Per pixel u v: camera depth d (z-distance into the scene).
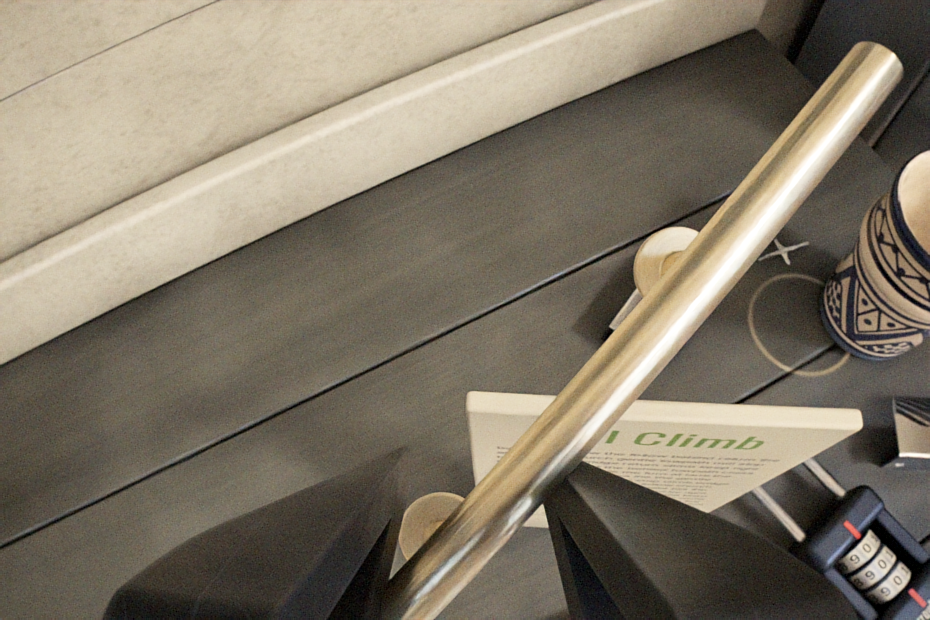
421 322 0.410
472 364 0.397
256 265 0.433
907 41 0.430
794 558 0.077
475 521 0.118
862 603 0.308
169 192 0.375
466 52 0.405
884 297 0.326
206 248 0.421
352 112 0.390
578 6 0.421
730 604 0.068
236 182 0.385
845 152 0.444
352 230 0.439
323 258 0.432
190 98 0.345
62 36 0.280
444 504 0.146
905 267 0.300
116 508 0.373
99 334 0.420
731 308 0.402
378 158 0.427
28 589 0.356
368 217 0.443
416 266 0.426
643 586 0.078
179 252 0.411
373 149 0.418
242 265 0.434
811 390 0.378
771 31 0.546
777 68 0.478
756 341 0.392
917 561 0.315
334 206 0.448
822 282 0.405
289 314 0.417
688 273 0.116
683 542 0.086
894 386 0.375
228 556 0.082
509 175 0.450
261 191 0.402
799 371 0.383
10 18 0.261
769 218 0.115
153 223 0.379
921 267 0.290
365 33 0.364
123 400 0.400
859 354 0.378
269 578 0.077
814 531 0.325
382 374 0.398
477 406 0.169
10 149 0.313
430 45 0.394
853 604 0.308
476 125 0.445
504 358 0.398
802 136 0.115
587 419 0.116
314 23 0.343
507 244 0.428
